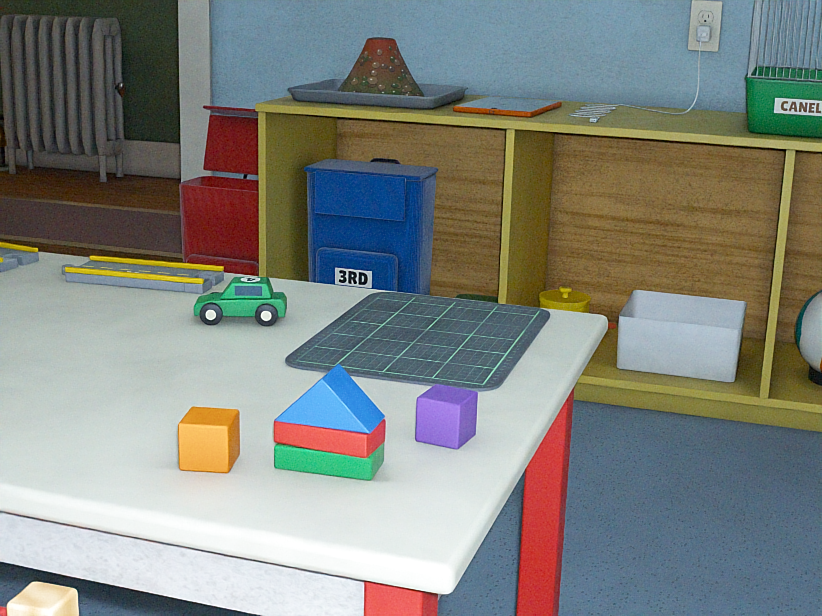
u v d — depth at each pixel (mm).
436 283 3111
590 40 2868
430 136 3019
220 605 922
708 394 2521
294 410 940
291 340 1280
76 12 5075
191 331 1300
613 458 2334
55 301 1396
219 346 1253
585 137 2902
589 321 1381
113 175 5151
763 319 2880
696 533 2031
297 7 3069
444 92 2886
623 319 2608
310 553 838
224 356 1222
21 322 1313
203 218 3014
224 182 3130
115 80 5007
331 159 2944
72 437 1005
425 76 3012
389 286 2797
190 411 961
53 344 1243
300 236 2935
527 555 1441
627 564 1919
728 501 2157
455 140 3002
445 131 3004
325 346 1254
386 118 2575
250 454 983
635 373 2617
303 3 3061
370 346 1258
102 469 945
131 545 934
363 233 2825
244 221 2974
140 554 933
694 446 2404
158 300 1413
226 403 1094
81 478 927
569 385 1190
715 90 2810
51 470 940
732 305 2767
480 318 1369
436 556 824
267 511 883
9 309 1359
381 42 2730
